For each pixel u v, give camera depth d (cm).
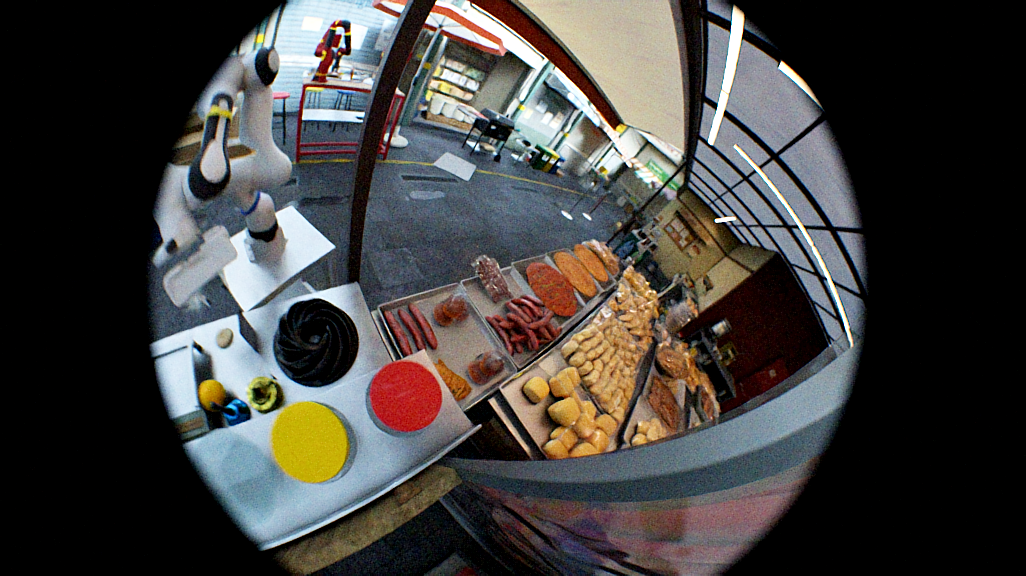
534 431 81.7
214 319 70.8
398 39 27.7
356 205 58.9
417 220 228.8
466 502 54.0
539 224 380.0
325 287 134.5
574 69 182.8
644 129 288.4
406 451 26.7
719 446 8.2
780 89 38.7
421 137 383.0
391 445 26.2
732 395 269.7
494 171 441.1
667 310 223.8
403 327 87.1
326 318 47.3
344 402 26.2
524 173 542.9
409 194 249.4
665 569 17.9
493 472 27.1
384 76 33.7
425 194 265.9
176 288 15.7
